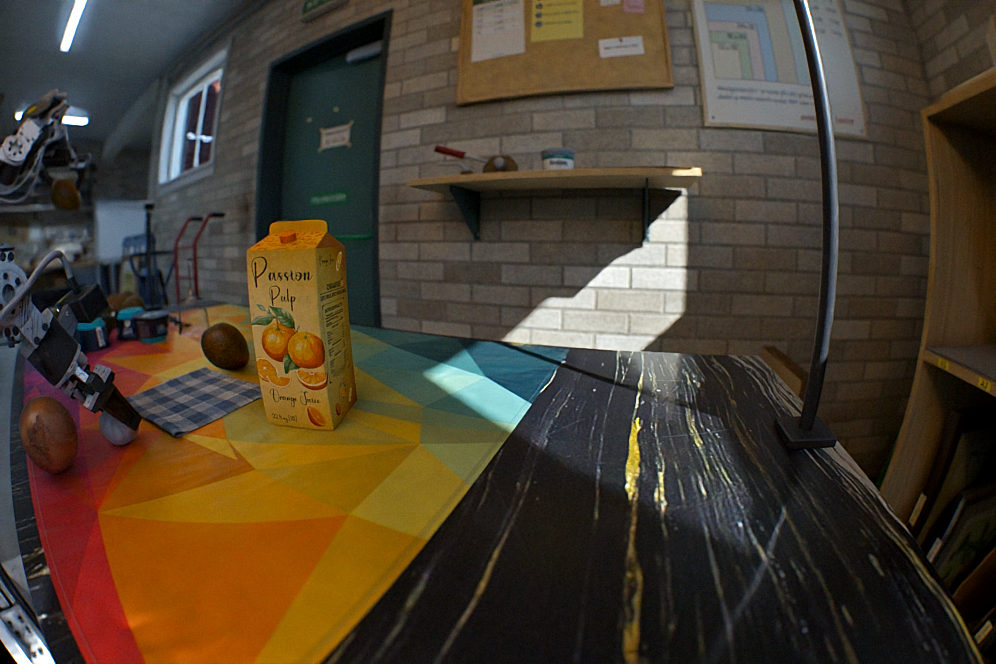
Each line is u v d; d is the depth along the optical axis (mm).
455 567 194
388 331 823
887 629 73
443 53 1316
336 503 243
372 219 1464
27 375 230
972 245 385
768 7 923
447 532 228
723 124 1034
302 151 1779
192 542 152
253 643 98
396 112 1399
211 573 134
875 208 889
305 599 143
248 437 313
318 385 352
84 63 1398
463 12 1245
